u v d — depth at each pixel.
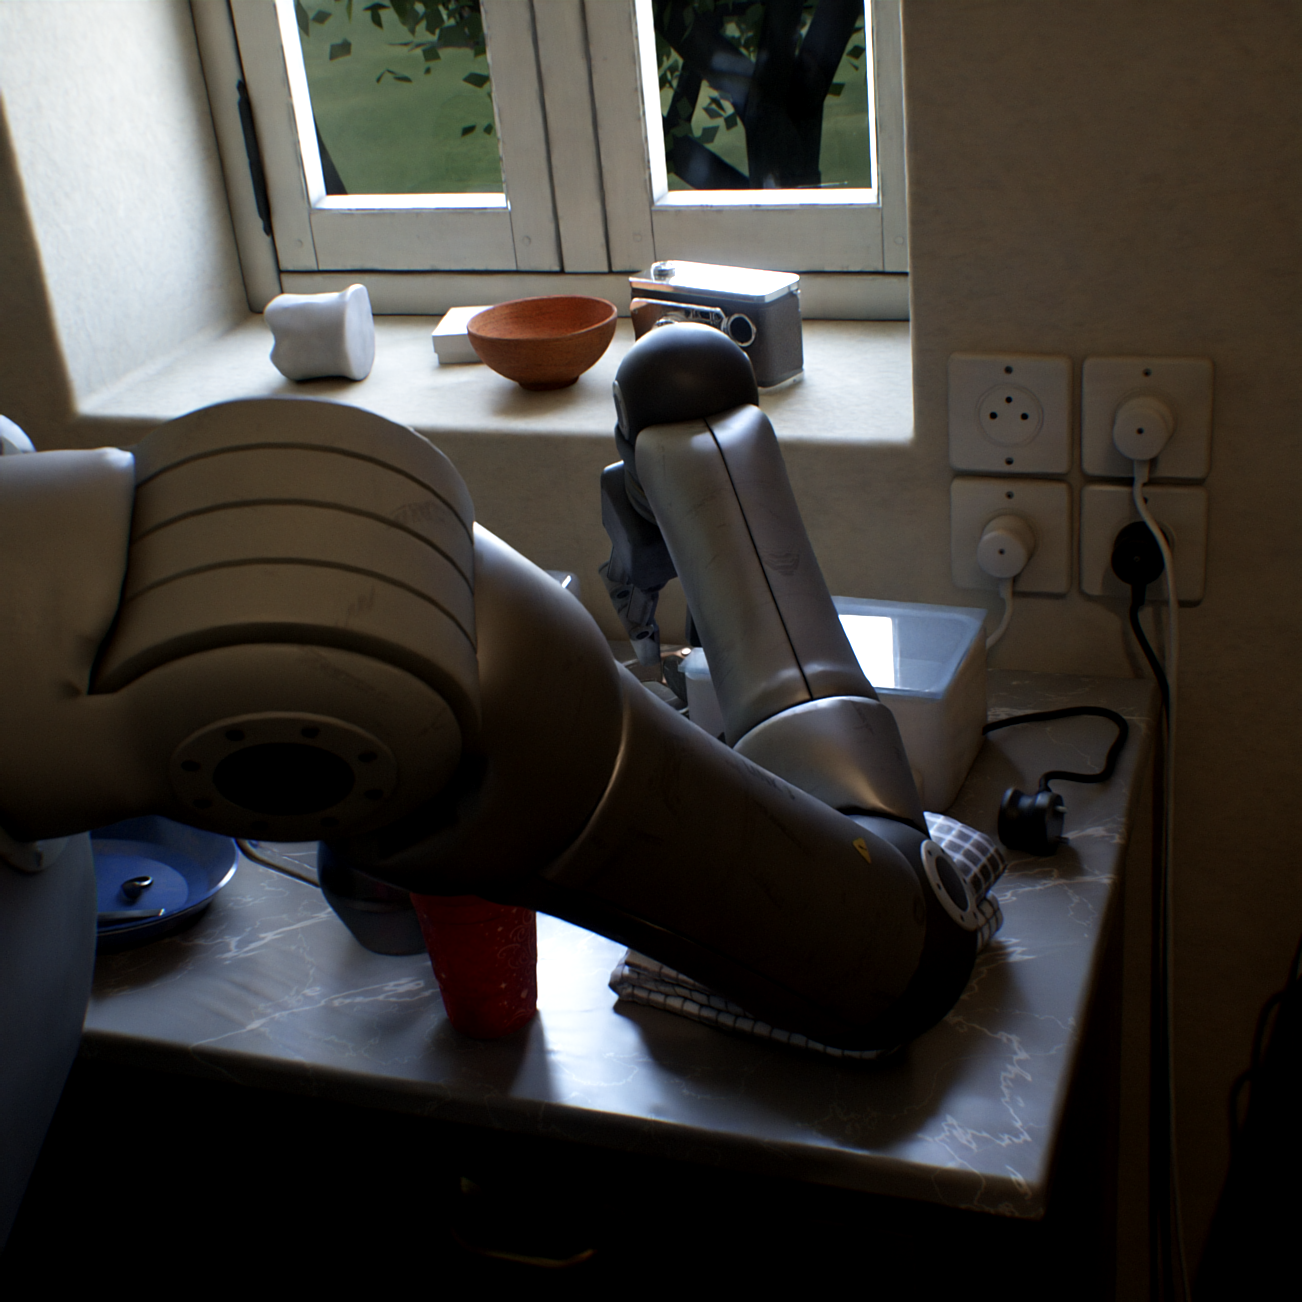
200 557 0.485
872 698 0.831
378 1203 1.062
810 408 1.384
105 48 1.538
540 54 1.556
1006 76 1.169
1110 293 1.208
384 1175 1.050
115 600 0.484
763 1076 0.957
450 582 0.516
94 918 0.599
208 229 1.695
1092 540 1.280
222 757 0.495
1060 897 1.075
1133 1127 1.505
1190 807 1.357
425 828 0.550
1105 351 1.227
